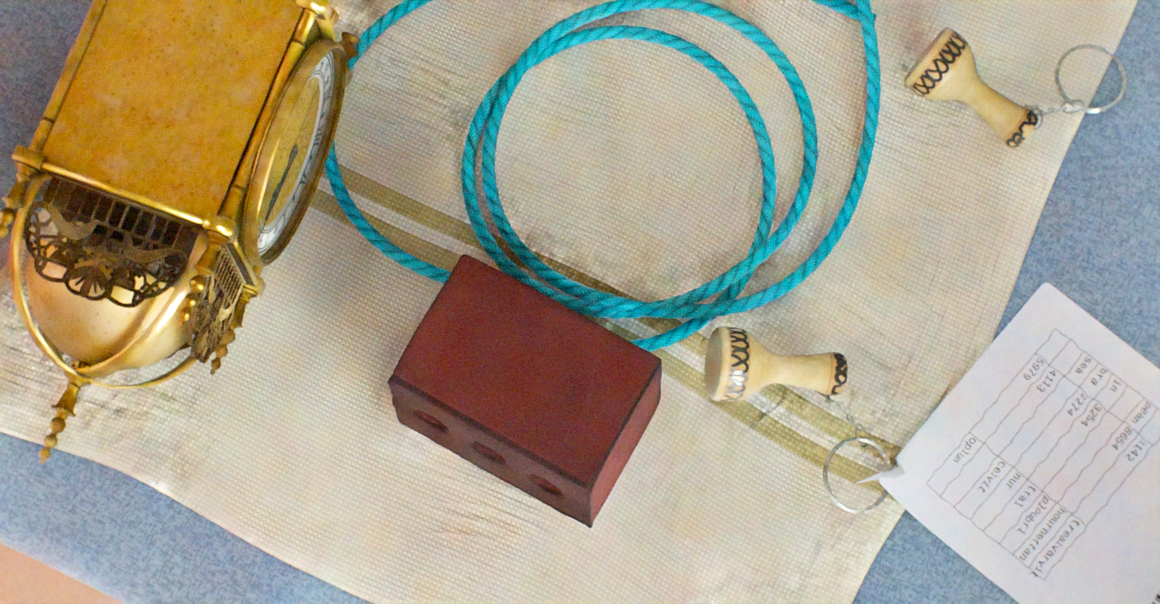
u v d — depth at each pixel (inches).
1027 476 41.25
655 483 41.22
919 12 43.18
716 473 41.25
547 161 42.53
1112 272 42.10
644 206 42.35
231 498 41.13
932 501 41.14
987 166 42.50
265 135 39.28
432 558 40.90
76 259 39.15
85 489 41.21
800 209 42.10
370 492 41.16
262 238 40.85
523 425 39.28
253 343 41.77
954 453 41.32
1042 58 42.97
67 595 75.96
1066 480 41.23
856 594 40.81
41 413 41.46
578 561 40.90
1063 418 41.48
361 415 41.46
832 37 43.06
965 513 41.10
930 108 42.76
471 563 40.88
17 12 43.18
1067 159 42.57
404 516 41.07
